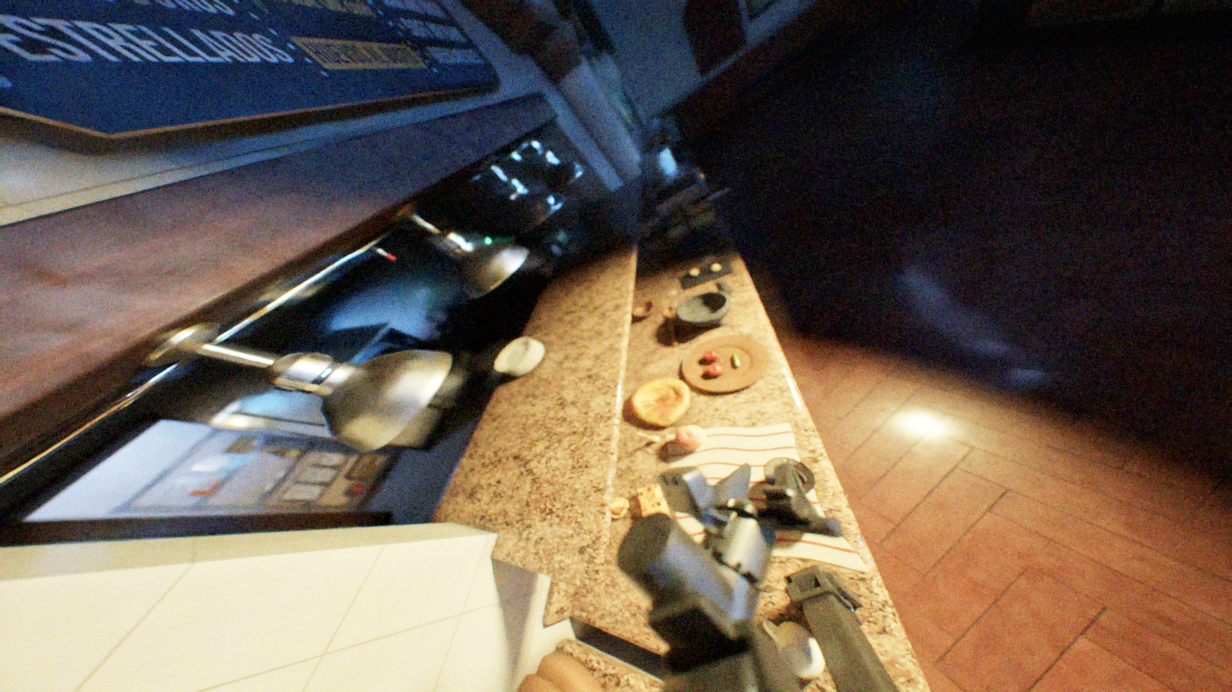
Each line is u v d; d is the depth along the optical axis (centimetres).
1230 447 75.7
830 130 306.1
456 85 93.8
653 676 54.3
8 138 31.6
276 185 47.3
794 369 156.1
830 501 52.5
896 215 185.2
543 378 90.7
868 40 416.4
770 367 76.8
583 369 81.3
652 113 544.4
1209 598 65.7
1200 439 78.7
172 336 38.1
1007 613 77.9
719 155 452.2
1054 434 93.1
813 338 161.7
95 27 35.9
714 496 24.0
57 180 33.1
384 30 76.2
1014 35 224.4
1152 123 136.6
